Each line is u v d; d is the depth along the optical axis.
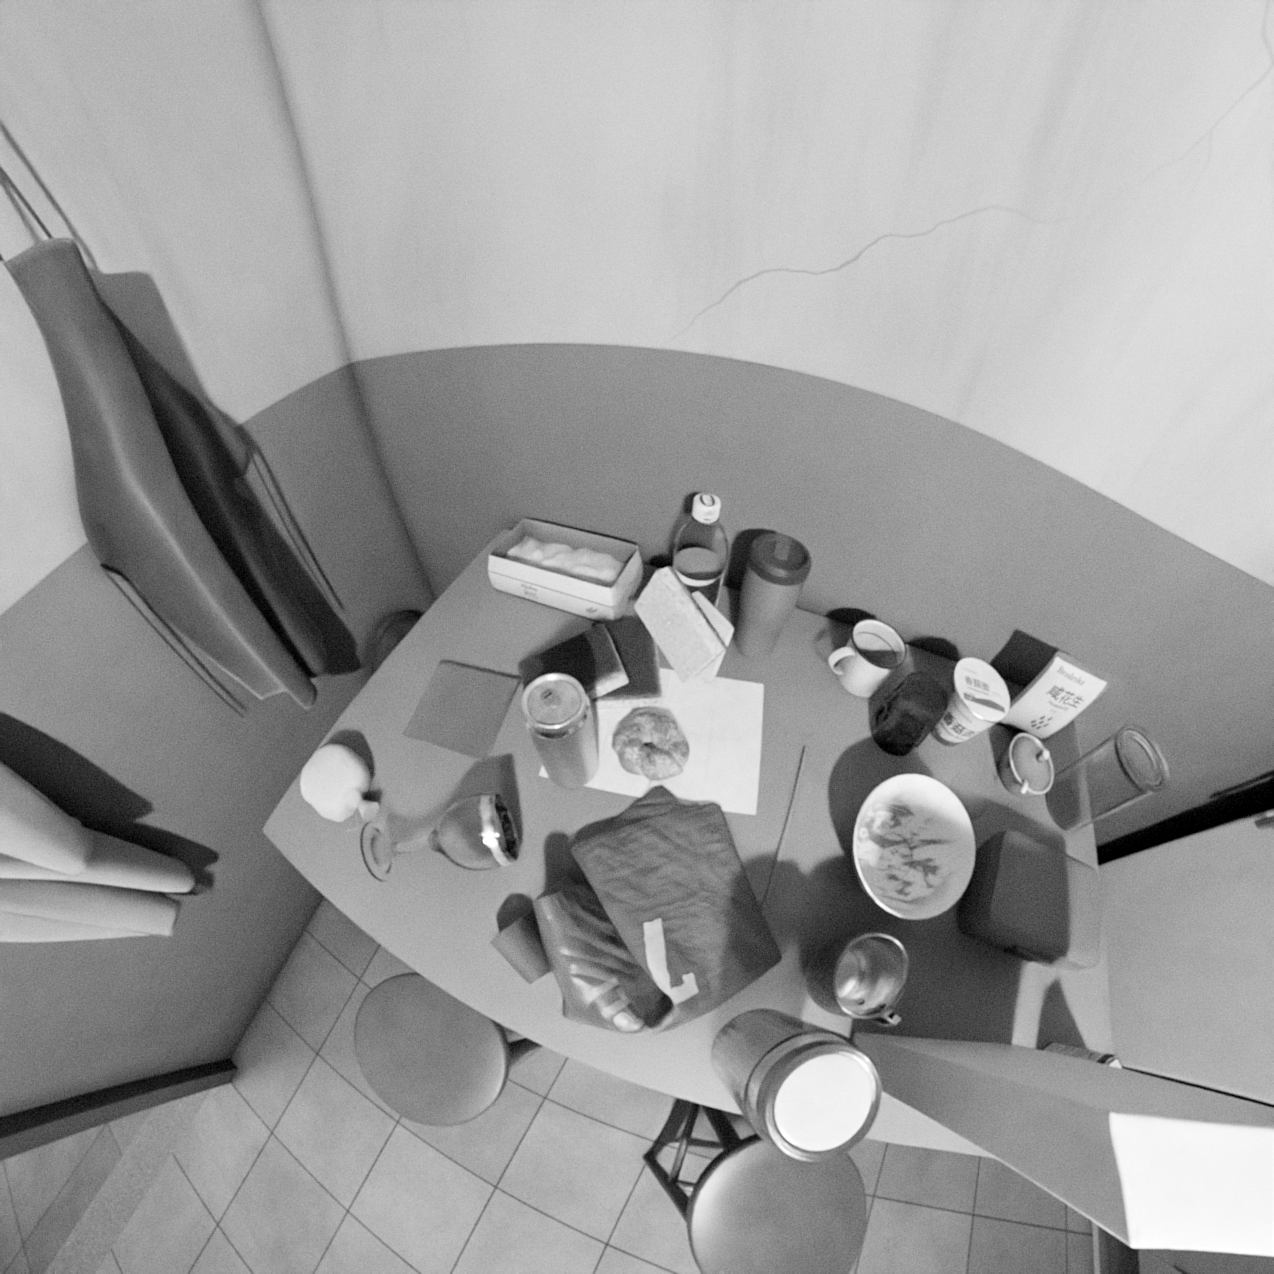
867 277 0.306
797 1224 0.233
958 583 0.510
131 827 0.404
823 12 0.124
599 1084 0.657
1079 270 0.179
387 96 0.252
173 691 0.492
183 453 0.374
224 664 0.594
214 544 0.433
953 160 0.174
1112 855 0.706
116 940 0.344
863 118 0.181
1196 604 0.278
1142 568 0.312
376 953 0.853
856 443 0.456
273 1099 0.496
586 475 0.675
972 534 0.451
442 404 0.669
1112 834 0.652
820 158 0.228
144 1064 0.335
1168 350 0.168
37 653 0.258
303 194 0.369
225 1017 0.548
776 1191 0.272
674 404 0.527
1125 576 0.335
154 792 0.455
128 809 0.401
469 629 0.663
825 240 0.295
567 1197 0.443
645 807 0.465
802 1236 0.220
